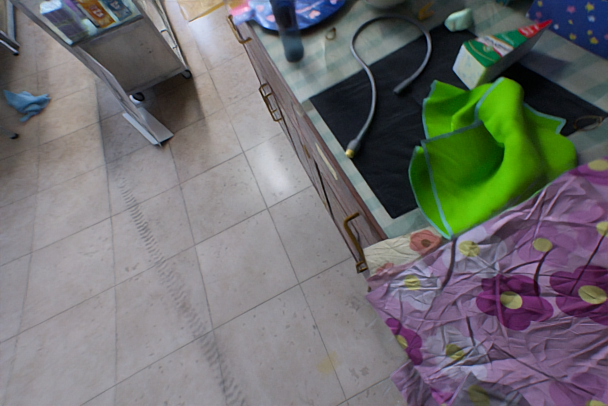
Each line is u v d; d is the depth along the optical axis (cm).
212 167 156.6
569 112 33.1
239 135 163.0
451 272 19.2
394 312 21.3
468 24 41.4
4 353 133.8
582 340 17.1
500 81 32.6
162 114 187.0
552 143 29.9
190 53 210.4
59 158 187.7
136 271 137.3
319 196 120.7
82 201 166.5
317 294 112.3
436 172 32.2
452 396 19.8
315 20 50.2
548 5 37.7
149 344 119.8
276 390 101.5
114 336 125.1
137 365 117.3
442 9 45.2
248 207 139.0
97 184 170.3
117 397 114.0
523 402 18.1
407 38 44.5
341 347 102.3
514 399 18.3
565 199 17.7
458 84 38.3
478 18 42.6
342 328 104.9
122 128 189.1
